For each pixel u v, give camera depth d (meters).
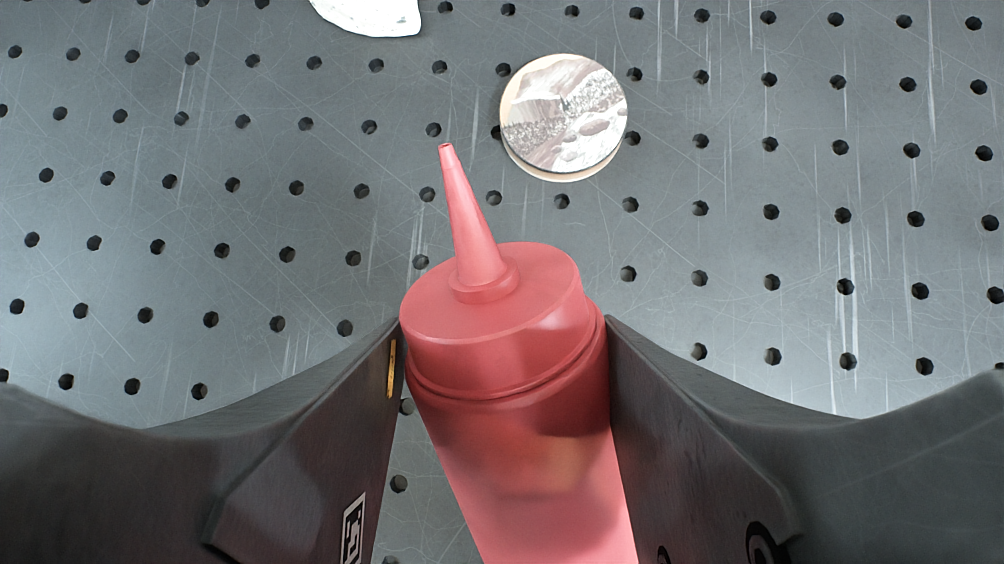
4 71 0.457
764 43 0.428
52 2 0.466
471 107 0.431
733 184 0.410
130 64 0.452
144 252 0.423
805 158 0.411
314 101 0.438
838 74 0.421
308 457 0.081
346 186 0.424
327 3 0.416
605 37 0.436
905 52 0.421
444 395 0.124
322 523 0.087
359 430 0.106
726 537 0.072
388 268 0.412
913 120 0.412
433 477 0.384
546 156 0.400
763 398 0.083
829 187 0.406
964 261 0.392
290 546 0.075
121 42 0.456
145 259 0.422
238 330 0.409
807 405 0.380
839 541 0.050
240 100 0.442
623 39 0.435
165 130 0.440
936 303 0.388
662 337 0.393
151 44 0.455
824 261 0.397
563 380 0.121
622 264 0.403
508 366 0.118
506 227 0.413
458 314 0.125
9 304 0.421
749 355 0.388
